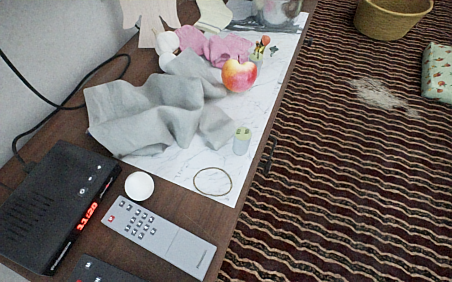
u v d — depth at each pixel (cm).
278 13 61.9
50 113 52.3
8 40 40.1
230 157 44.0
